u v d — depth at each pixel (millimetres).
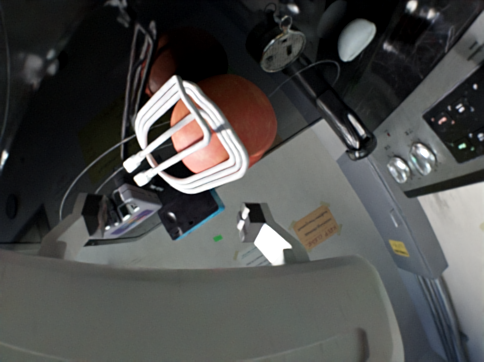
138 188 290
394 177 394
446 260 695
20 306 50
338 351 72
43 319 51
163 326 66
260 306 80
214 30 142
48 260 68
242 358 64
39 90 97
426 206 725
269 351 67
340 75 333
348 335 78
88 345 52
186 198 404
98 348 53
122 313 65
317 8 165
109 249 1640
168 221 413
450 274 688
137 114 176
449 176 277
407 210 765
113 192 262
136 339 60
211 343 66
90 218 101
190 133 162
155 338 62
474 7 106
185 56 151
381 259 1333
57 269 67
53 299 58
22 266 61
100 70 117
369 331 77
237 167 155
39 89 96
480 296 499
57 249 79
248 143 164
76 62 101
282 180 1525
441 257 701
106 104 145
